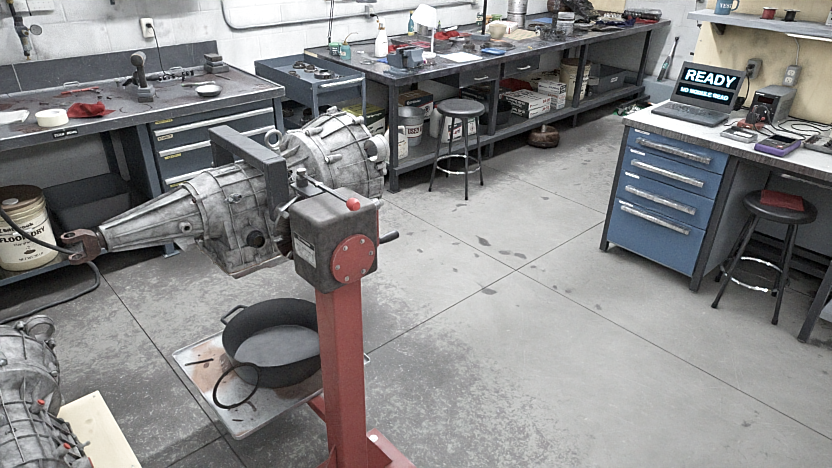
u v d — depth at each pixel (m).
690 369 2.685
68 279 3.227
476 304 3.091
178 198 1.662
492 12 5.822
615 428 2.369
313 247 1.453
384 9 4.909
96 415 2.126
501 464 2.204
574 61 5.682
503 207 4.108
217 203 1.691
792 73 3.089
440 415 2.409
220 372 2.132
